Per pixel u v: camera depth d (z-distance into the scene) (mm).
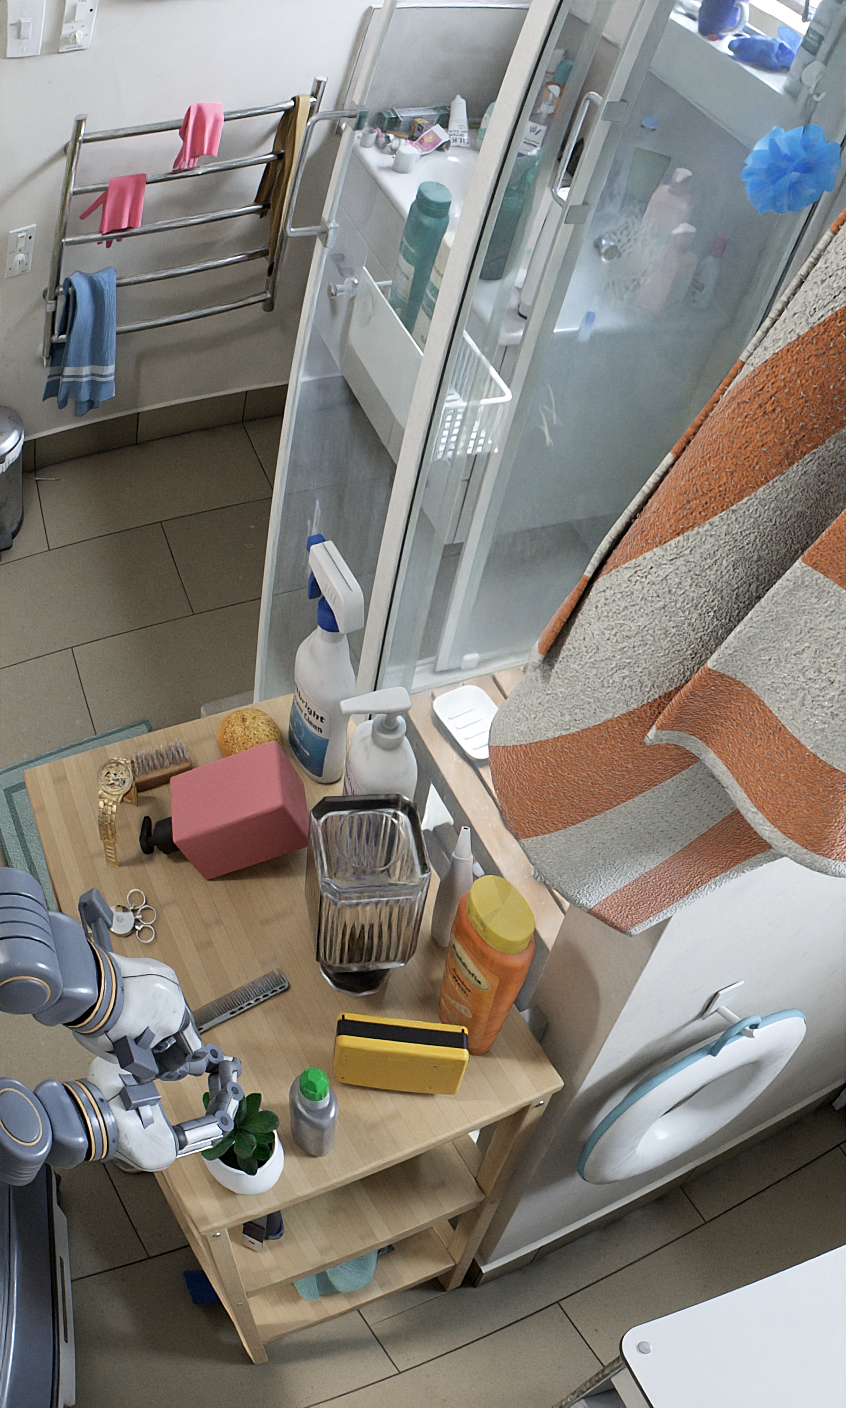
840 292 572
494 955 946
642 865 834
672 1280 1760
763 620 657
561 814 773
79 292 1921
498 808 1655
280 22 1913
